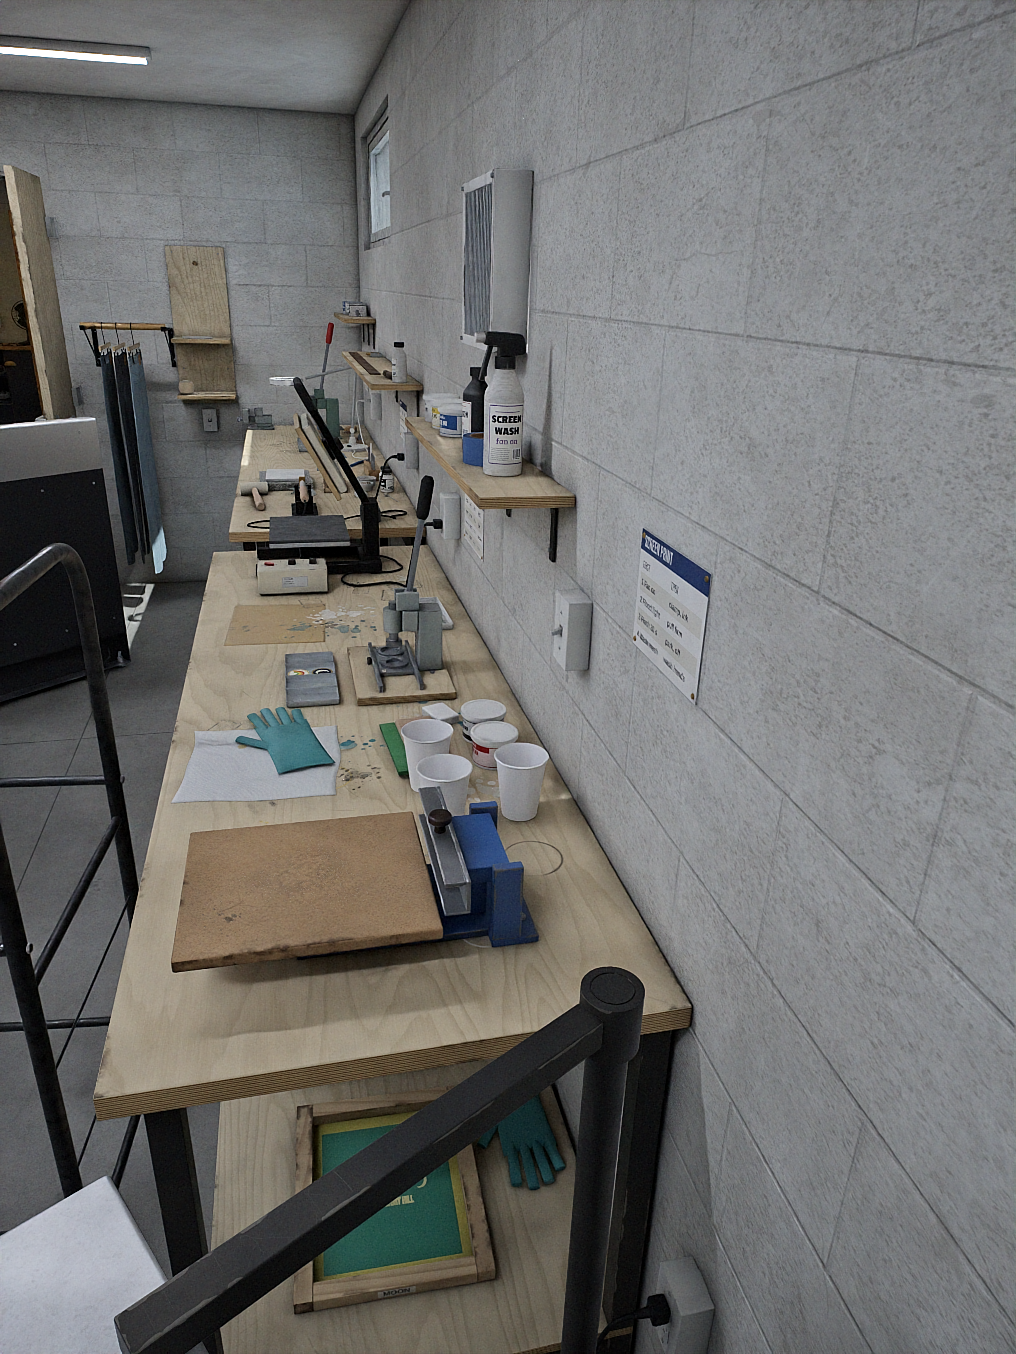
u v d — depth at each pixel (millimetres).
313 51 3396
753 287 884
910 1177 735
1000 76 572
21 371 8653
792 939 893
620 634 1313
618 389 1257
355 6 2819
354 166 4763
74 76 3961
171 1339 539
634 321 1185
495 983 1165
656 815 1223
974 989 648
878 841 747
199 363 4950
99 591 3992
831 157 749
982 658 620
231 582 2655
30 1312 571
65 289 4687
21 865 2787
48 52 3346
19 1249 608
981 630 619
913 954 712
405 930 1120
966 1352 682
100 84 4114
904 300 673
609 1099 821
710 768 1049
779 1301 969
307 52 3413
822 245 769
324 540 2659
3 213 8519
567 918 1289
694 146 986
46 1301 578
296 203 4770
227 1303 562
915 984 712
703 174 970
